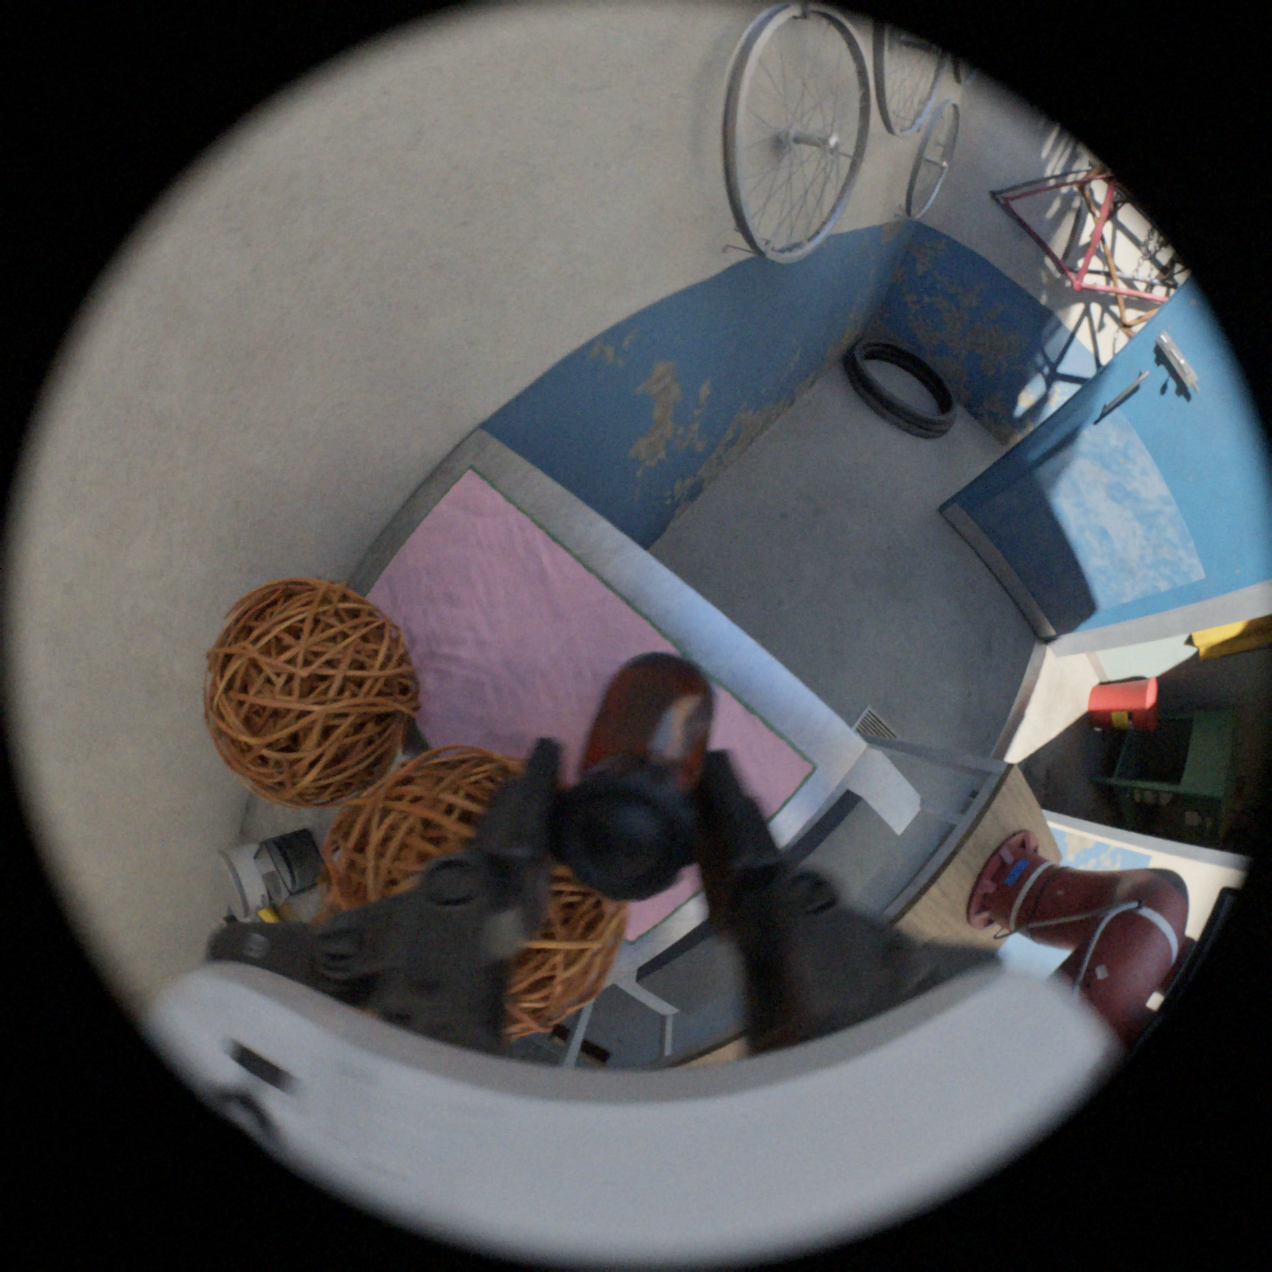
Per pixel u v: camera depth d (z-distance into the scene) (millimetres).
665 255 317
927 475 1172
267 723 132
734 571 1170
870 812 750
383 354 201
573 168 144
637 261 303
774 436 1261
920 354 1183
